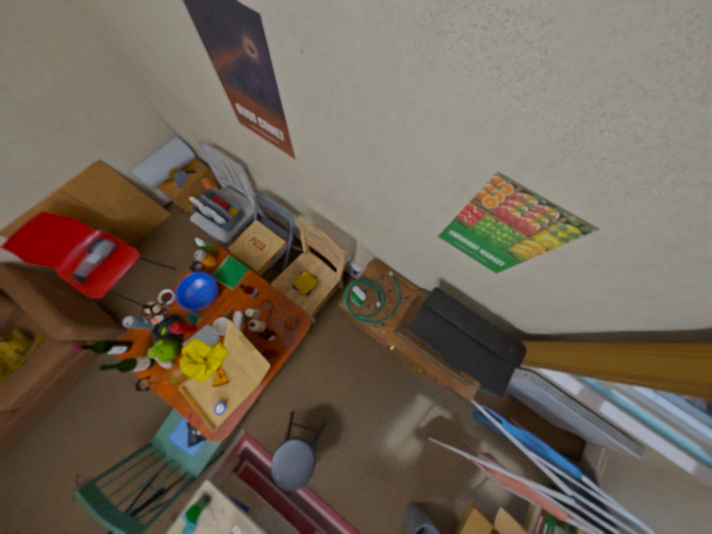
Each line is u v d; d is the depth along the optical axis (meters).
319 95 0.806
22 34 1.309
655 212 0.503
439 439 2.018
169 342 1.377
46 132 1.586
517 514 1.884
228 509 1.468
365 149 0.879
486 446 2.019
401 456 1.966
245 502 1.709
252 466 1.890
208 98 1.301
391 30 0.530
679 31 0.326
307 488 1.864
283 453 1.562
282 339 1.508
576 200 0.579
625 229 0.564
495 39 0.441
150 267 2.351
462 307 1.211
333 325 2.266
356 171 1.019
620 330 0.829
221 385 1.396
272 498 1.834
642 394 1.343
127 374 2.052
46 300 1.693
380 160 0.878
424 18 0.479
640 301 0.692
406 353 1.460
